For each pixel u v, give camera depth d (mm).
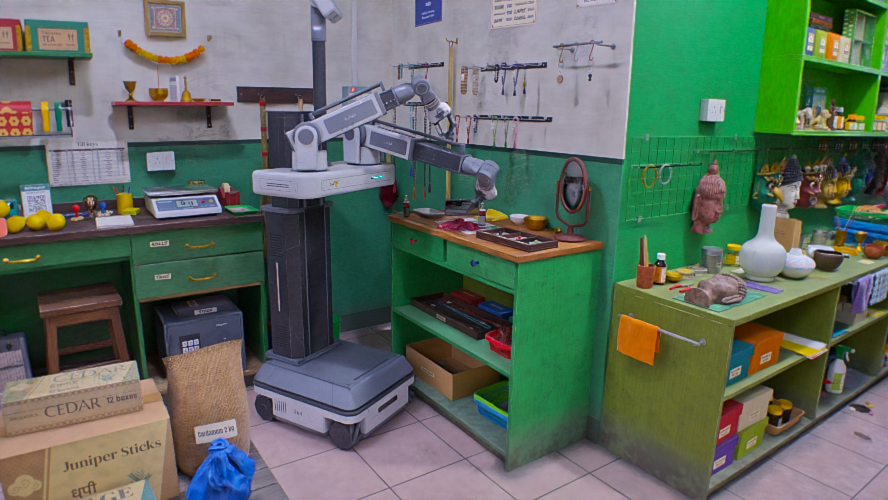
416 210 2715
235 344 1553
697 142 2354
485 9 2634
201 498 1317
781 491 2062
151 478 1346
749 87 2501
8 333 2535
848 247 2900
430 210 2773
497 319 2600
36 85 2423
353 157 2382
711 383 1918
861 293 2334
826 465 2216
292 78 3059
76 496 1252
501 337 2284
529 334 2100
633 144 2125
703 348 1930
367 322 3632
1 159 2404
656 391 2110
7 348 2310
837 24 2866
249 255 2638
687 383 1997
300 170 2120
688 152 2306
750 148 2579
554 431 2297
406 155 2276
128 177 2705
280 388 2411
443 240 2372
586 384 2351
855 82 2981
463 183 2933
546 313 2128
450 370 2831
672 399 2056
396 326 2838
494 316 2615
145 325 2875
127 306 2758
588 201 2134
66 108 2428
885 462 2224
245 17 2861
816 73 2827
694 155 2359
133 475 1319
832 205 3252
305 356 2501
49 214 2276
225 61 2851
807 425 2414
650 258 2325
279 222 2359
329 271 2571
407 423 2523
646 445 2175
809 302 2409
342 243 3425
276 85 3019
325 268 2544
